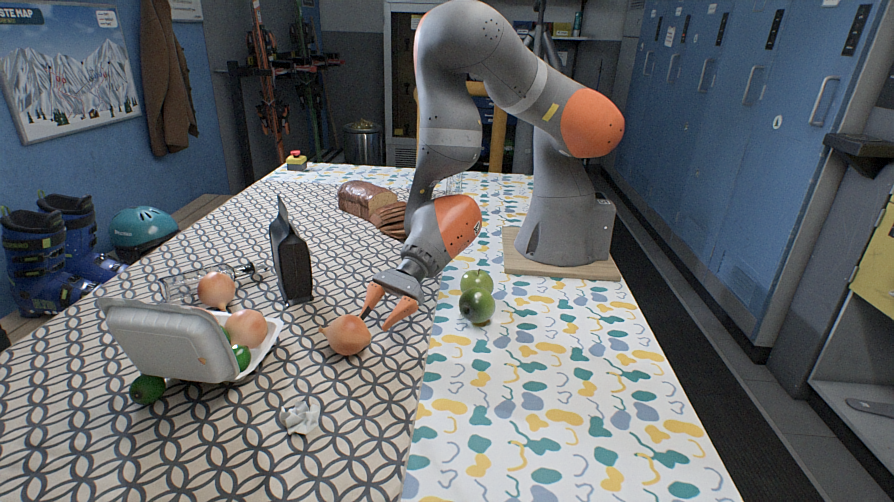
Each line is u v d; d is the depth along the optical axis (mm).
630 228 3567
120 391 836
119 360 911
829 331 1785
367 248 1398
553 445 757
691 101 2809
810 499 1512
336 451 733
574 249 1282
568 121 1107
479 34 893
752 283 2109
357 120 4897
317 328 1026
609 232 1307
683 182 2846
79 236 1546
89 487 665
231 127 2987
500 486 686
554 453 743
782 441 1726
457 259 1351
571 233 1272
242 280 1205
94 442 735
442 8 933
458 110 965
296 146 4102
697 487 695
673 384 897
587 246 1319
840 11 1685
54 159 1745
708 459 741
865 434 1613
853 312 1724
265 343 971
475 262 1338
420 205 1083
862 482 1581
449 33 908
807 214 1821
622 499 673
